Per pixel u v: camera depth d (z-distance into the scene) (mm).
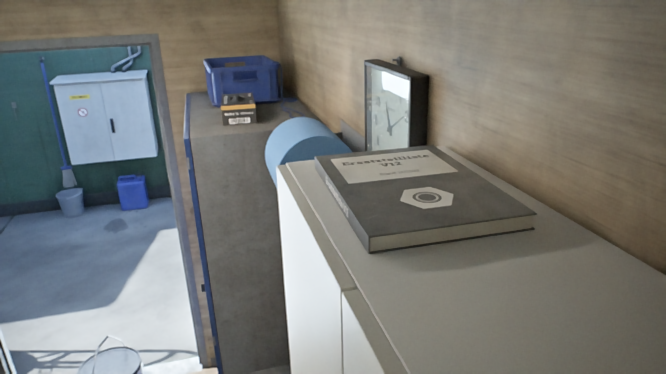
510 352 382
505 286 469
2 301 3882
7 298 3922
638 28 481
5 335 3477
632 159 508
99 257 4535
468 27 786
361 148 1405
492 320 420
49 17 2234
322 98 1806
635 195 510
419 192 640
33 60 5010
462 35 806
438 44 891
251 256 1863
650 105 479
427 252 535
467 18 785
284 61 2505
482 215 569
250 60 2417
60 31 2266
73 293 3976
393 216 572
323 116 1825
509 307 437
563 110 599
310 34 1869
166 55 2432
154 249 4661
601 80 536
